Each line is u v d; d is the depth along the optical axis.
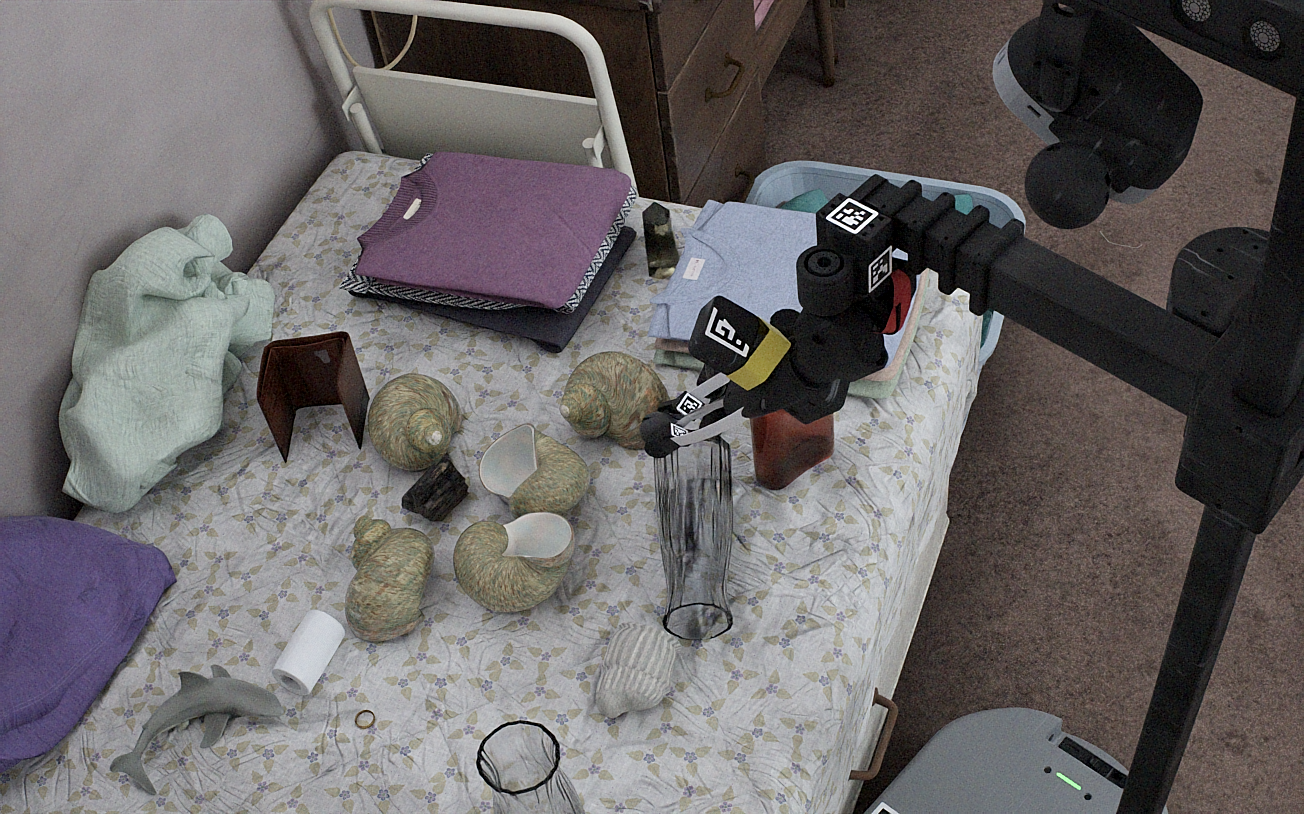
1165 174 0.850
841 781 1.557
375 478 1.693
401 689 1.510
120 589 1.588
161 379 1.682
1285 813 1.873
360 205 2.003
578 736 1.455
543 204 1.834
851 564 1.551
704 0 2.113
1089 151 0.837
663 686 1.449
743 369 1.286
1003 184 2.721
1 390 1.615
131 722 1.514
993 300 1.182
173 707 1.483
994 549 2.211
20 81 1.541
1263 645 2.044
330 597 1.594
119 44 1.681
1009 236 1.171
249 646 1.564
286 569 1.624
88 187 1.687
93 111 1.665
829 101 2.927
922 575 2.031
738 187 2.435
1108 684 2.041
